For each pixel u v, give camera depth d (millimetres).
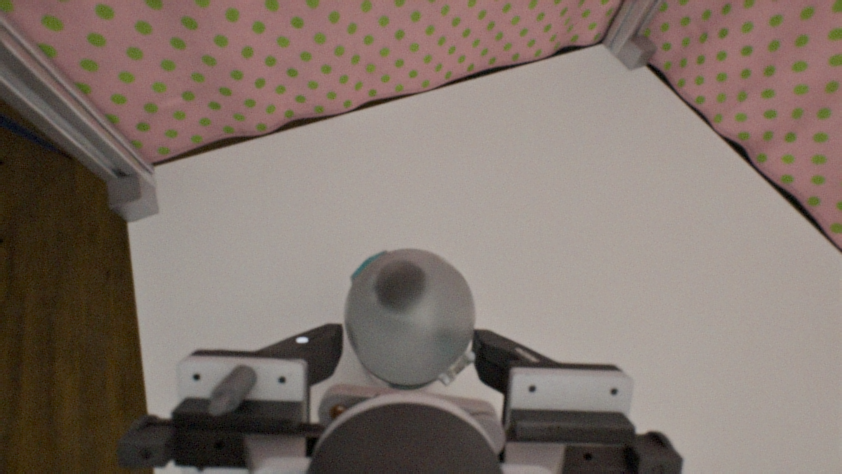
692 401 379
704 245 467
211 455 114
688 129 563
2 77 301
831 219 480
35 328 1084
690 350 404
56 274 1163
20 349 1056
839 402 386
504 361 168
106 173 414
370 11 435
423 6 451
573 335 404
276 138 511
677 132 558
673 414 372
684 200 499
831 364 405
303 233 444
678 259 456
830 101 440
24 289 1136
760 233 481
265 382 121
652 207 491
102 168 406
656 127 561
